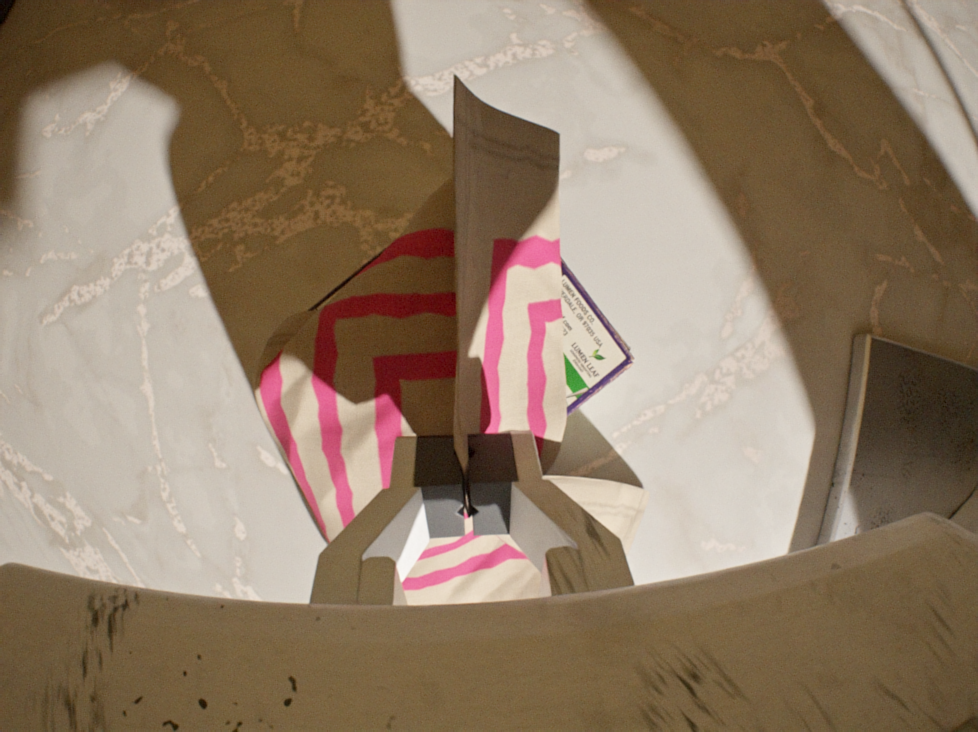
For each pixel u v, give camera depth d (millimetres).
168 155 155
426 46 157
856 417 156
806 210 163
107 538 158
